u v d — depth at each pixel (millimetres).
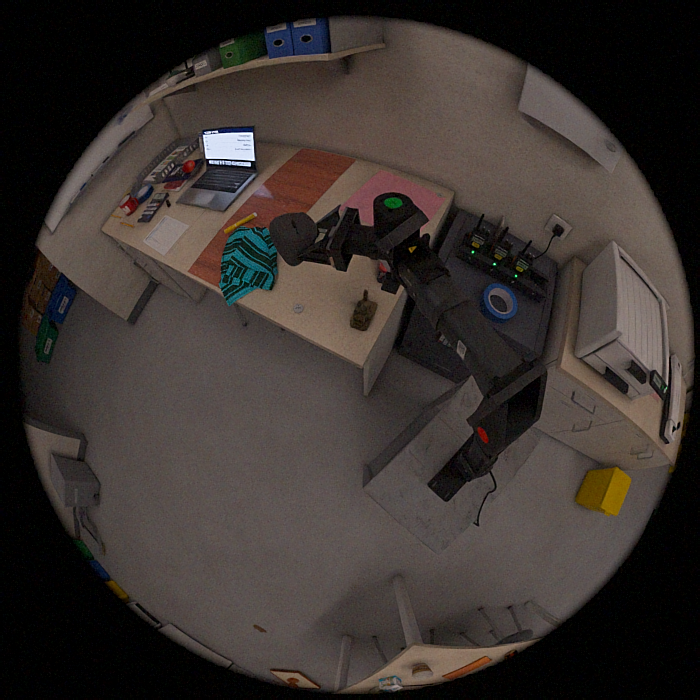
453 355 1156
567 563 1059
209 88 705
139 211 967
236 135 805
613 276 543
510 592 1058
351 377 1466
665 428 542
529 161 607
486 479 672
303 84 664
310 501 1296
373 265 809
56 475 847
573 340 710
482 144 654
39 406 1430
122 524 1199
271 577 1164
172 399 1452
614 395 653
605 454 1044
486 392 309
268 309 779
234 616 1052
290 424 1407
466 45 298
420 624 1042
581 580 965
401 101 633
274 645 979
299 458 1359
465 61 374
